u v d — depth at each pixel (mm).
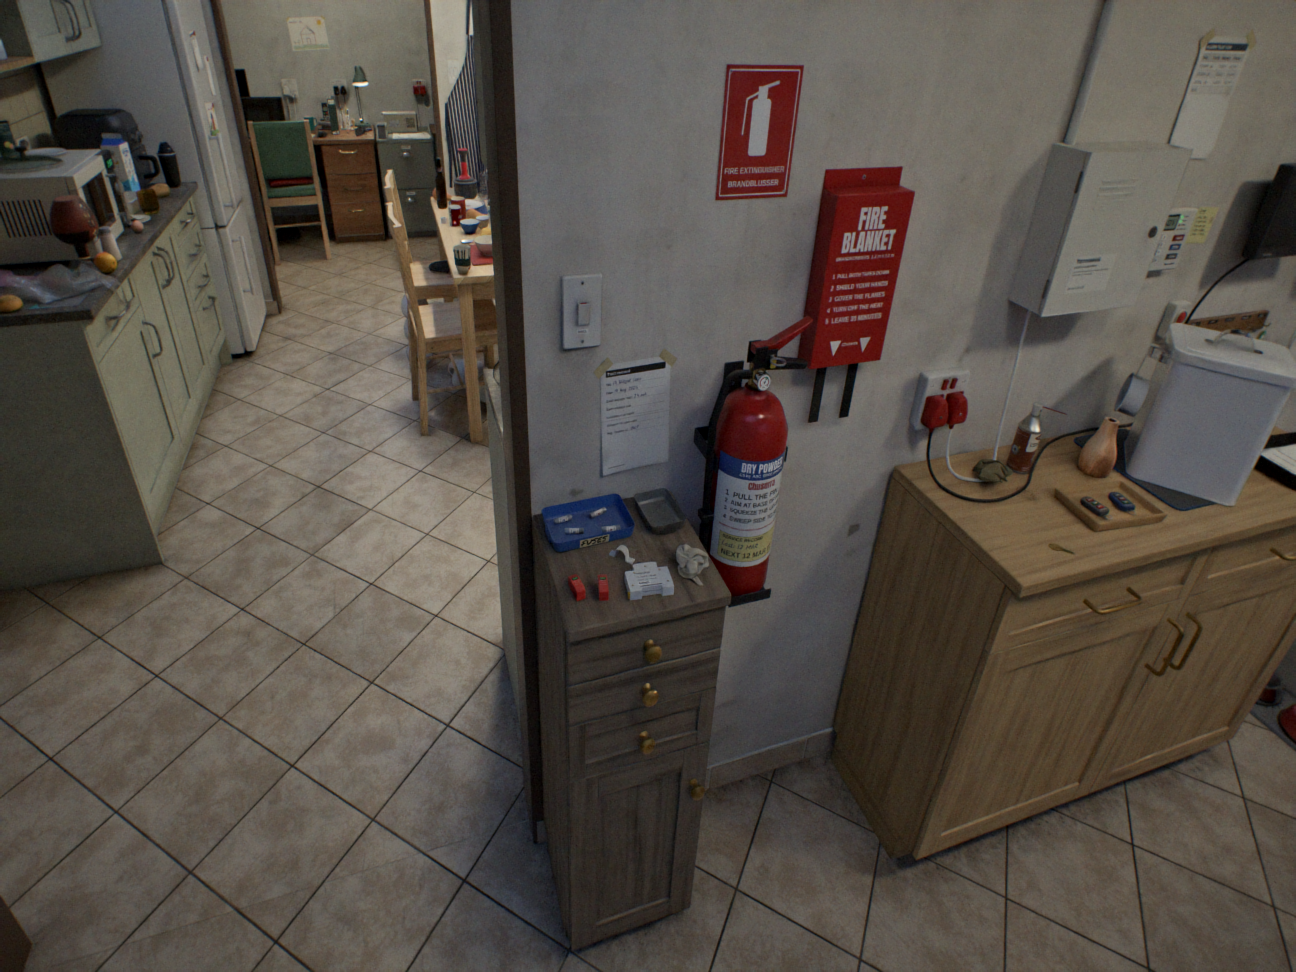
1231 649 1847
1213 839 1971
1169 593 1590
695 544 1347
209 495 3086
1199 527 1524
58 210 2417
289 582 2665
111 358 2475
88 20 3210
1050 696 1640
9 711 2168
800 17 1153
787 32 1157
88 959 1637
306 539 2870
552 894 1788
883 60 1232
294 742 2113
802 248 1348
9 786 1971
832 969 1674
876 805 1924
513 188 1120
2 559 2525
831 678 2005
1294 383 1442
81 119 3191
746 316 1376
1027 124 1387
